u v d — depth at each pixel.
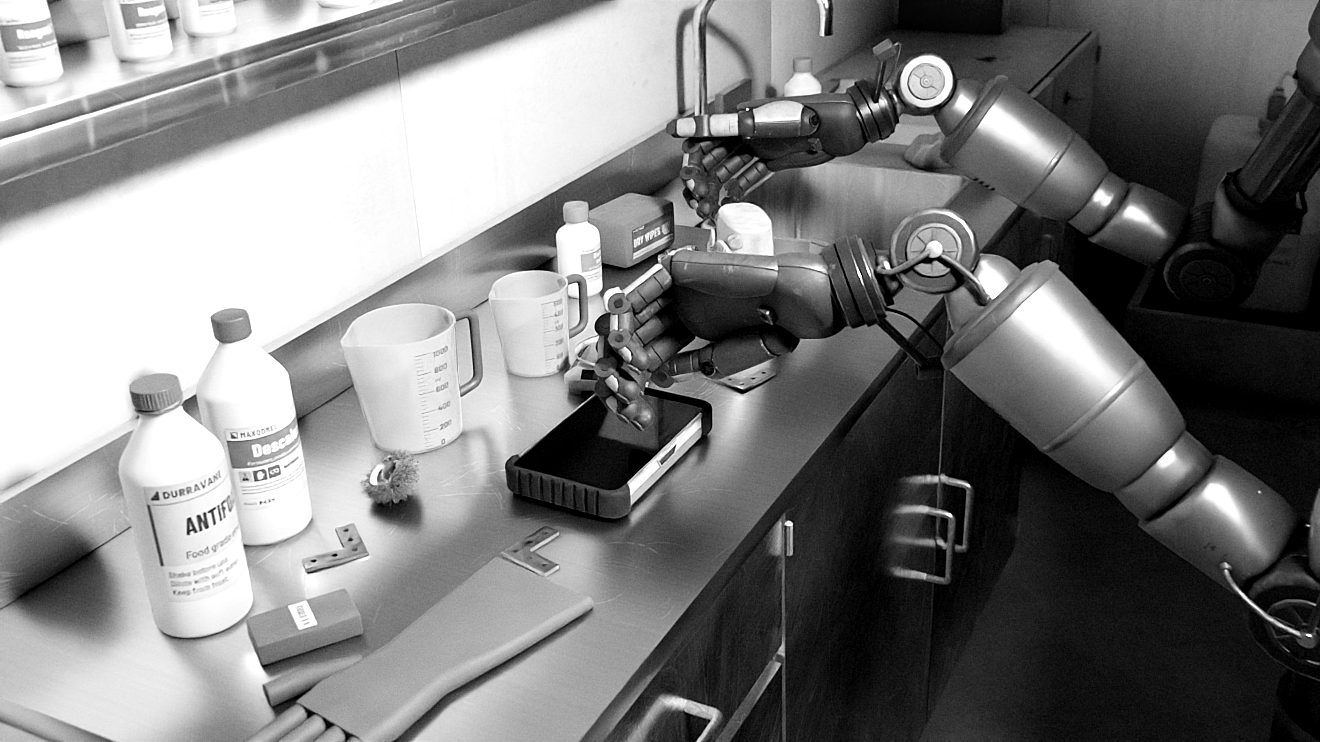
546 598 1.217
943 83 1.857
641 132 2.269
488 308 1.868
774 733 1.545
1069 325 1.218
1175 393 3.490
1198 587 2.731
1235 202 1.762
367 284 1.690
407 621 1.219
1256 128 3.381
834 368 1.655
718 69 2.497
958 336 1.250
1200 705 2.415
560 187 2.025
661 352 1.401
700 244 2.064
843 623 1.723
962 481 2.094
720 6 2.460
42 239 1.260
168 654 1.190
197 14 1.250
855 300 1.278
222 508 1.180
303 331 1.570
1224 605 2.675
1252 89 3.735
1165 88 3.835
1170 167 3.914
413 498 1.413
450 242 1.833
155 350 1.402
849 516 1.669
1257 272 1.809
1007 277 1.253
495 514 1.378
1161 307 3.496
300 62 1.207
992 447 2.370
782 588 1.498
